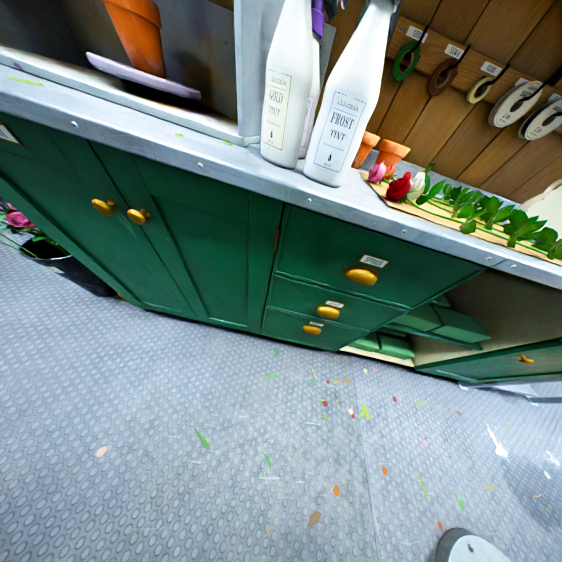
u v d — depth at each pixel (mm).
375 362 1011
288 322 663
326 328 655
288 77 203
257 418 690
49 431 535
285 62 197
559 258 288
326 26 422
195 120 295
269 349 899
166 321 861
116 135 214
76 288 858
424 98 494
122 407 613
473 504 680
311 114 324
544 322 533
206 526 492
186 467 557
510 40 404
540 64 424
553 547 653
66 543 425
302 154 375
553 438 970
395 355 909
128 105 287
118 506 478
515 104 461
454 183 631
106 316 805
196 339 839
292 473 609
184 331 850
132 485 507
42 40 355
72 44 397
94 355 694
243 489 556
